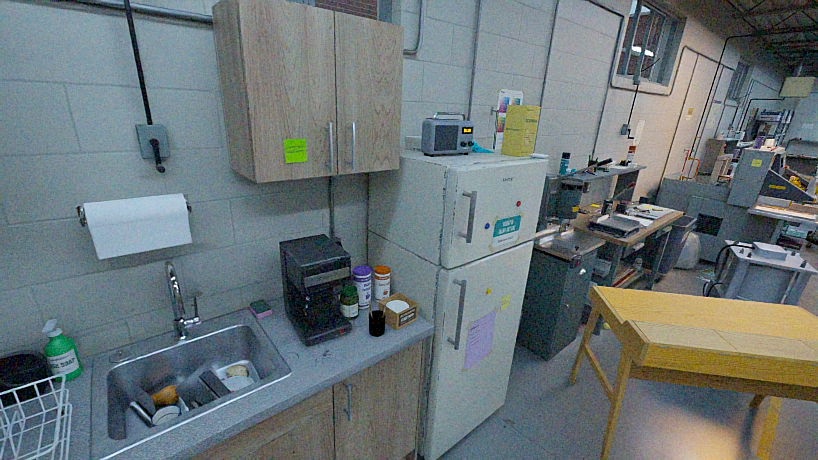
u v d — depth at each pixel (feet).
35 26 3.142
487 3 6.518
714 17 15.079
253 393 3.694
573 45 8.753
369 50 4.106
